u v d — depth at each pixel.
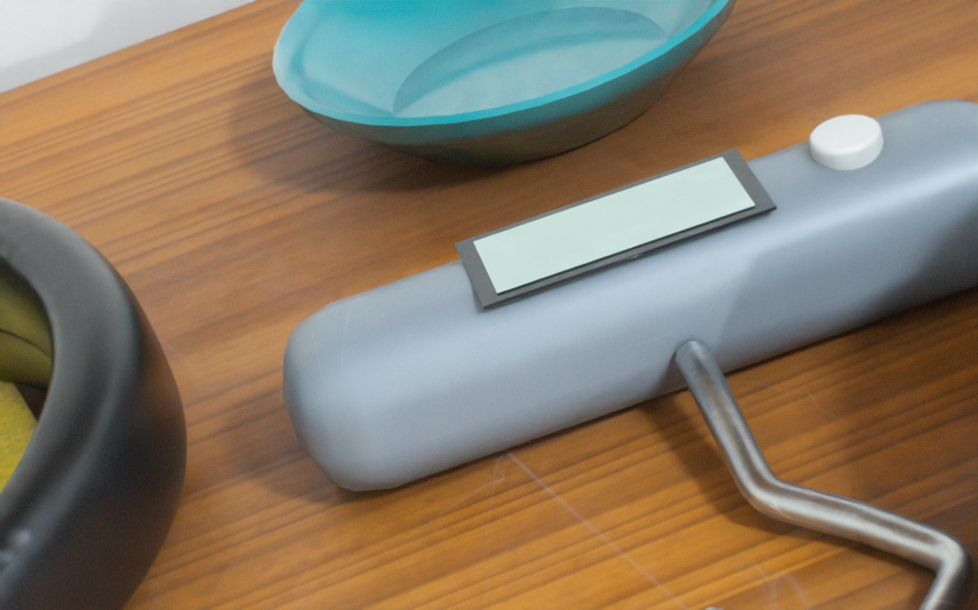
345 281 0.501
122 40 0.646
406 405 0.422
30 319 0.458
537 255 0.429
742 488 0.403
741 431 0.409
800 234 0.426
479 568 0.414
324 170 0.541
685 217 0.428
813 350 0.442
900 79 0.513
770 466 0.418
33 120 0.598
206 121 0.575
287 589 0.422
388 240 0.510
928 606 0.371
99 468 0.414
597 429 0.438
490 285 0.425
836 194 0.427
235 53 0.601
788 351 0.443
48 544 0.404
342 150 0.547
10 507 0.405
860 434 0.419
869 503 0.403
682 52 0.503
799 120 0.509
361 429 0.422
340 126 0.513
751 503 0.401
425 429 0.425
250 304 0.502
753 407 0.432
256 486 0.449
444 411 0.424
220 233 0.530
